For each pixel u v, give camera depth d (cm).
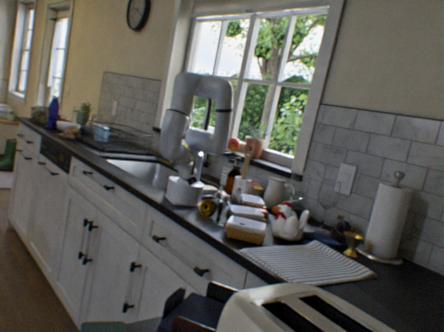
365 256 131.2
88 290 194.9
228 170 200.1
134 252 162.1
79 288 203.7
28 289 248.4
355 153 155.7
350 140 157.7
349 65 161.1
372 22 154.6
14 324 212.7
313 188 169.9
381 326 43.1
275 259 110.3
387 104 147.9
